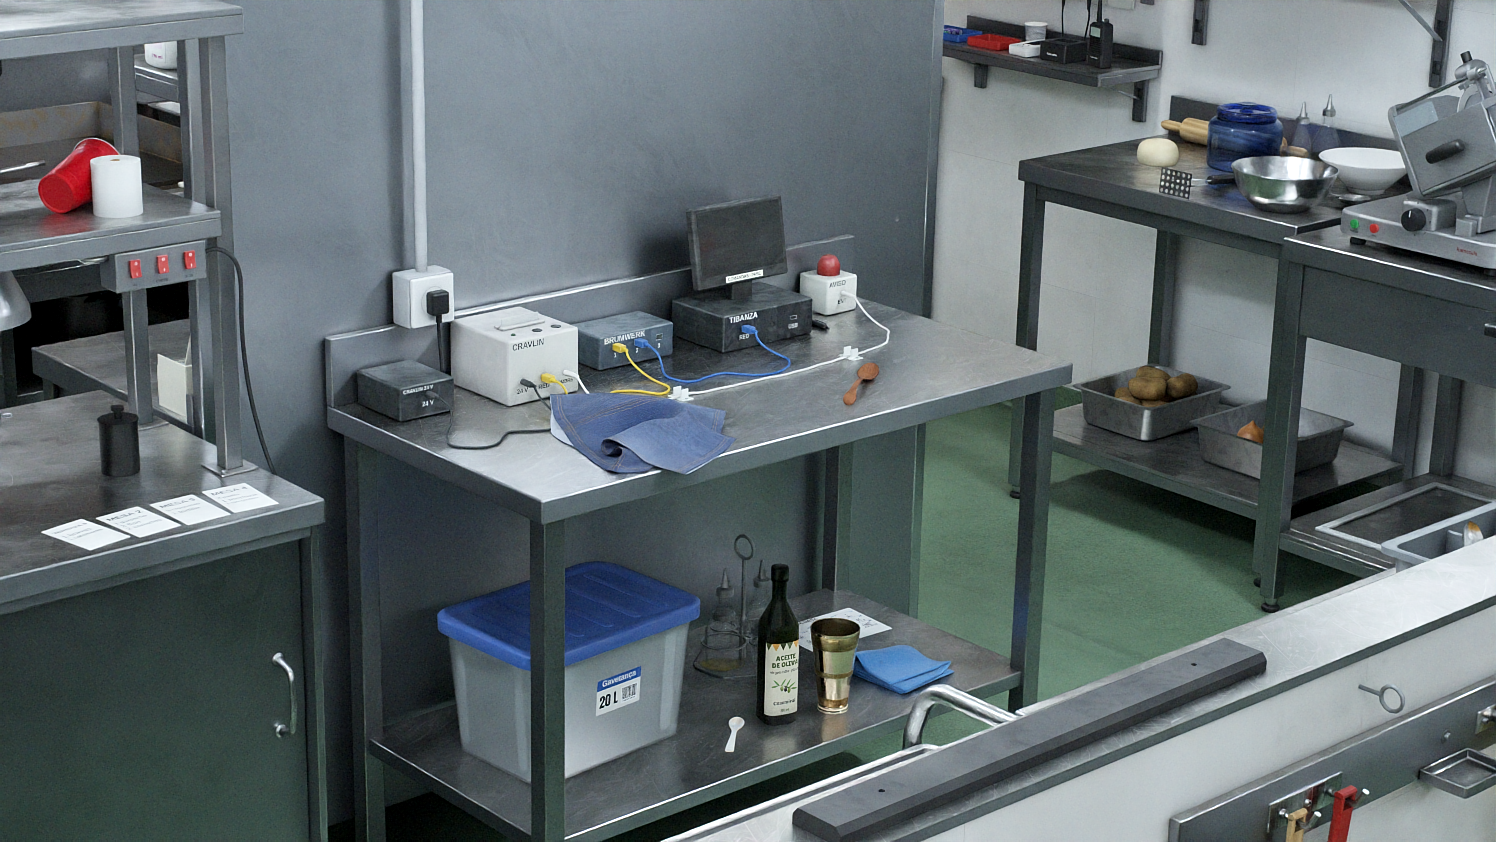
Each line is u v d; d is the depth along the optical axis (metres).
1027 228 6.456
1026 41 6.997
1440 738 2.806
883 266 5.181
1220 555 6.312
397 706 4.629
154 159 6.130
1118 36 6.879
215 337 3.973
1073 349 7.214
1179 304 6.895
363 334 4.350
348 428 4.318
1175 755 2.506
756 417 4.346
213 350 3.986
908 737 3.202
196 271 3.880
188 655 3.879
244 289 4.204
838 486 5.155
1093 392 6.551
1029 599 4.810
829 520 5.194
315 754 4.056
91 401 4.352
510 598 4.501
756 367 4.621
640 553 4.932
